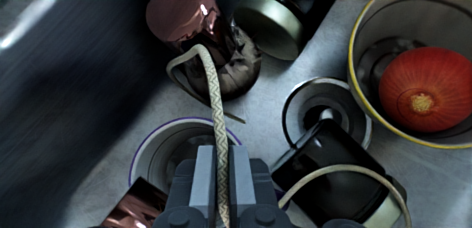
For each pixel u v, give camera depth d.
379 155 0.307
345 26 0.329
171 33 0.198
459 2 0.271
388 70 0.261
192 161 0.109
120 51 0.232
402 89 0.241
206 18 0.195
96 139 0.281
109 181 0.296
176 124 0.214
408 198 0.300
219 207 0.115
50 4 0.159
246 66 0.263
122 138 0.299
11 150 0.203
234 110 0.312
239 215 0.082
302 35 0.264
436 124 0.240
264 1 0.254
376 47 0.311
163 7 0.204
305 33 0.266
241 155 0.106
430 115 0.231
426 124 0.241
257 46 0.288
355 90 0.246
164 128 0.212
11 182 0.225
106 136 0.290
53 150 0.241
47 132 0.221
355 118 0.316
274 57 0.322
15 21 0.154
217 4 0.205
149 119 0.306
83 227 0.288
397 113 0.252
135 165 0.208
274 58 0.322
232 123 0.310
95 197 0.293
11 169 0.215
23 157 0.217
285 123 0.313
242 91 0.278
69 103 0.221
